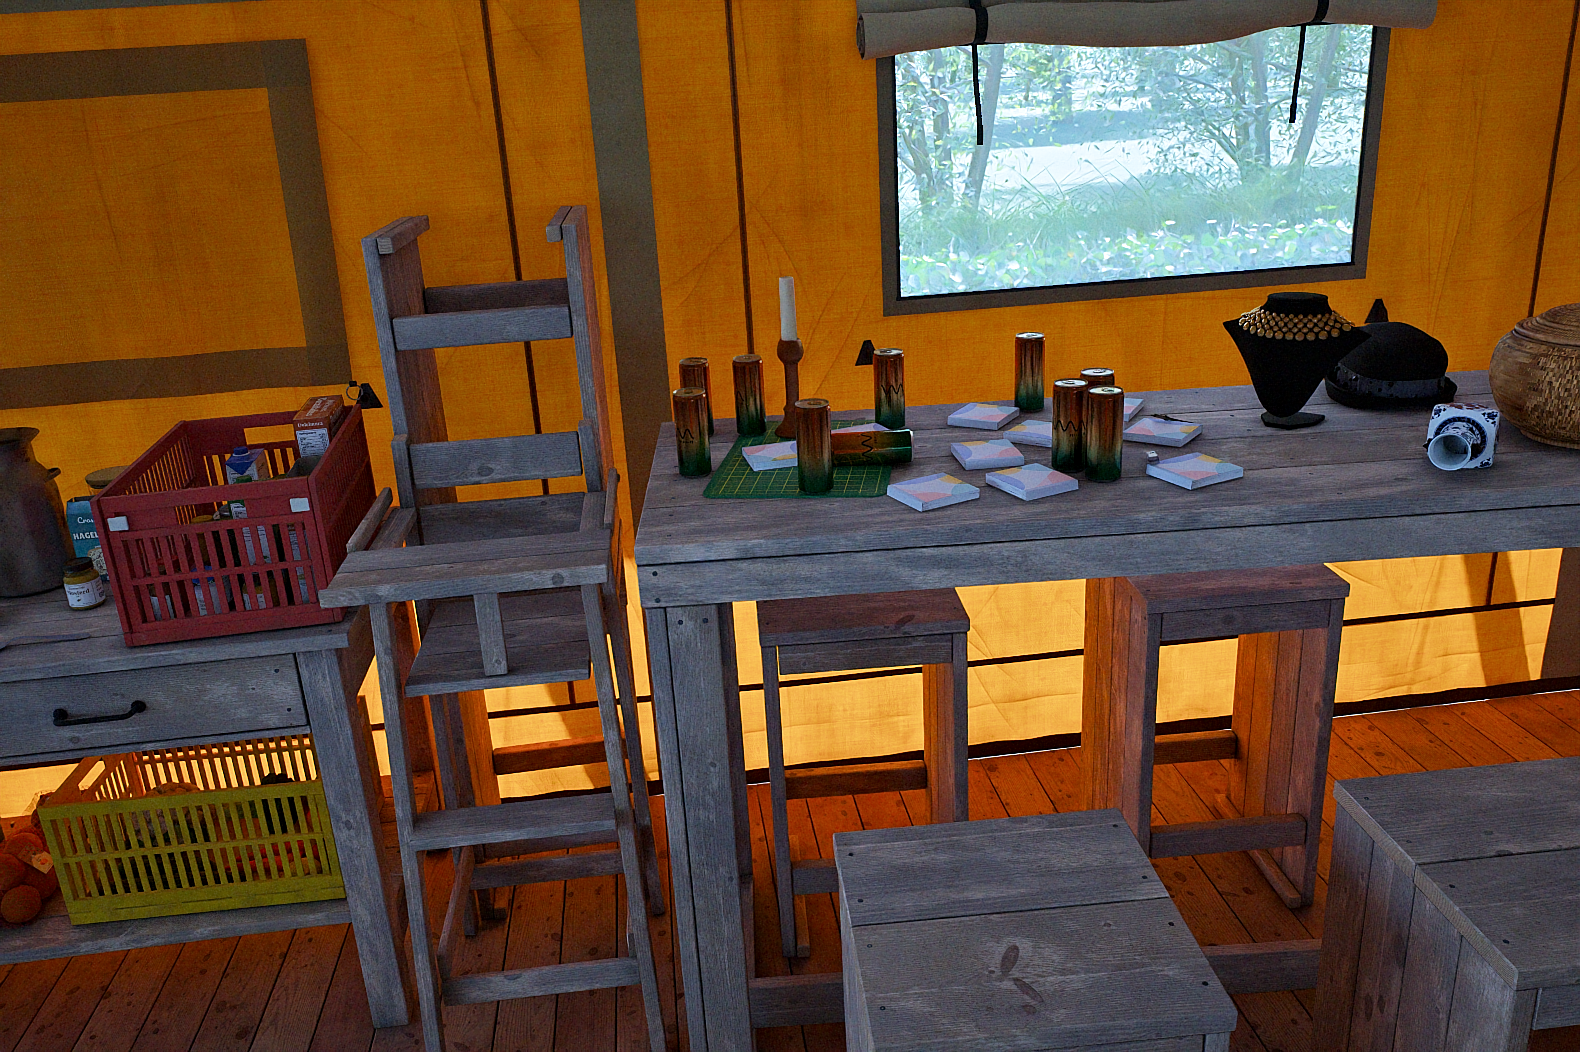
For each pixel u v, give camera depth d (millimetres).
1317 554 1832
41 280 2565
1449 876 1523
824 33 2606
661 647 1849
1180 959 1410
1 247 2535
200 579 2109
